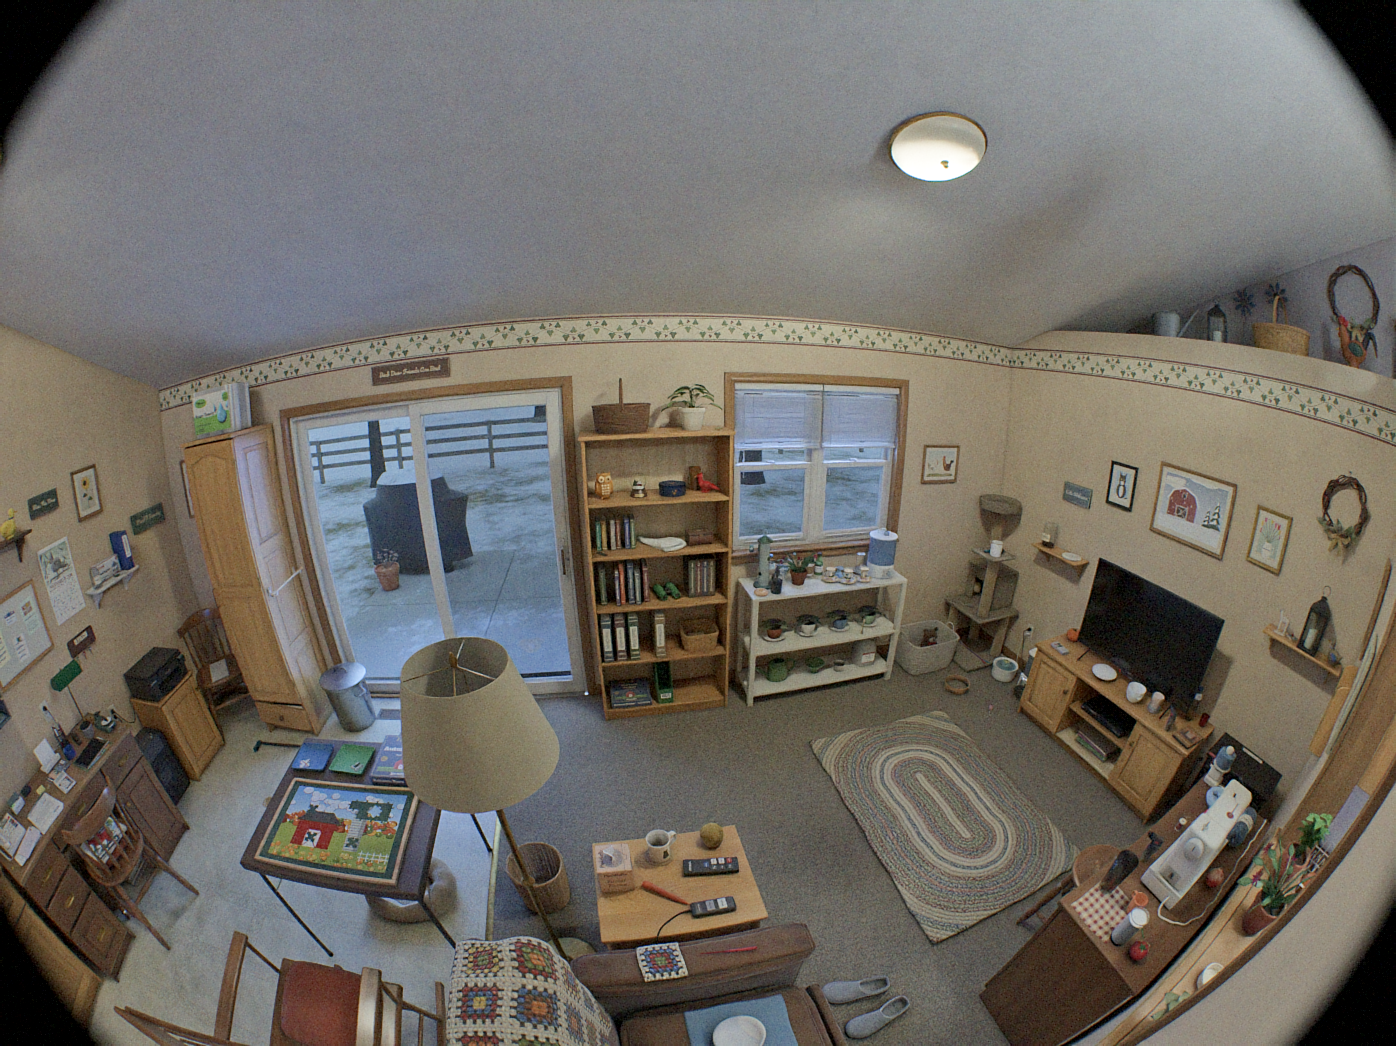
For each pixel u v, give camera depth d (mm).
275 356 2231
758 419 3023
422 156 1149
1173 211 1184
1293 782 917
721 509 2962
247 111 636
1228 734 1410
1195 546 1837
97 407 1378
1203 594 1783
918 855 1910
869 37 827
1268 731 1191
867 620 3340
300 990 686
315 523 2646
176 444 2147
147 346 1480
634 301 2522
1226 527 1618
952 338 3106
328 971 808
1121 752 1931
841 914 1665
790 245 2019
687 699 3159
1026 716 2795
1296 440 1120
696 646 3054
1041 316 2611
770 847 2080
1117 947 678
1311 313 1028
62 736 811
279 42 479
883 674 3477
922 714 2963
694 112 1172
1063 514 2923
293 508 2508
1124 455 2349
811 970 1409
